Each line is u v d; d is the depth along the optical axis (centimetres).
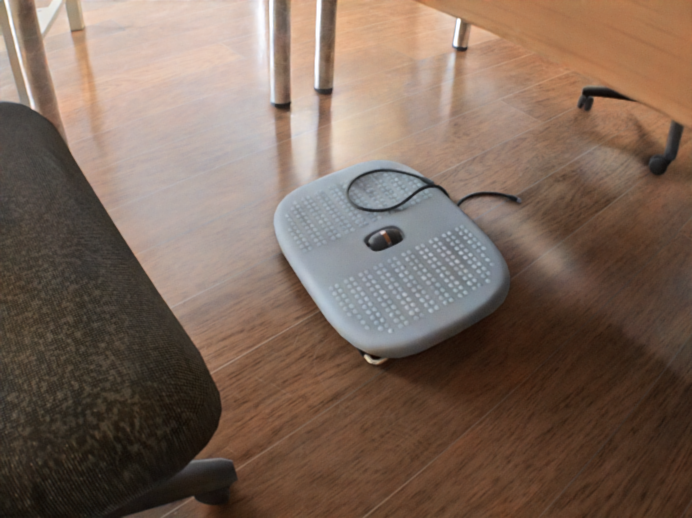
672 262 115.7
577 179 136.9
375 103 158.6
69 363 30.3
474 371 92.3
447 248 100.0
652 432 84.2
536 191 131.6
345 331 90.2
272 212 119.8
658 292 108.5
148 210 118.0
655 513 73.7
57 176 44.9
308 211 109.5
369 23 206.8
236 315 98.2
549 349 96.4
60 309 33.5
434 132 148.6
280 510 73.0
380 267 98.2
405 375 91.0
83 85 160.1
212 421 34.2
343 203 110.2
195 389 32.9
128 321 33.7
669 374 93.0
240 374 89.2
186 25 197.9
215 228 114.9
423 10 222.7
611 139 153.8
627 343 98.1
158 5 214.3
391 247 101.1
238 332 95.5
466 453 81.0
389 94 163.3
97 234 40.4
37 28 98.0
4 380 29.1
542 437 83.3
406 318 90.3
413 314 90.7
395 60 182.1
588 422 85.5
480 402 87.8
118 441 28.5
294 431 82.3
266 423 83.0
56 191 42.8
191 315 97.5
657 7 10.5
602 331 100.0
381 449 80.9
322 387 88.4
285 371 90.2
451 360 93.7
